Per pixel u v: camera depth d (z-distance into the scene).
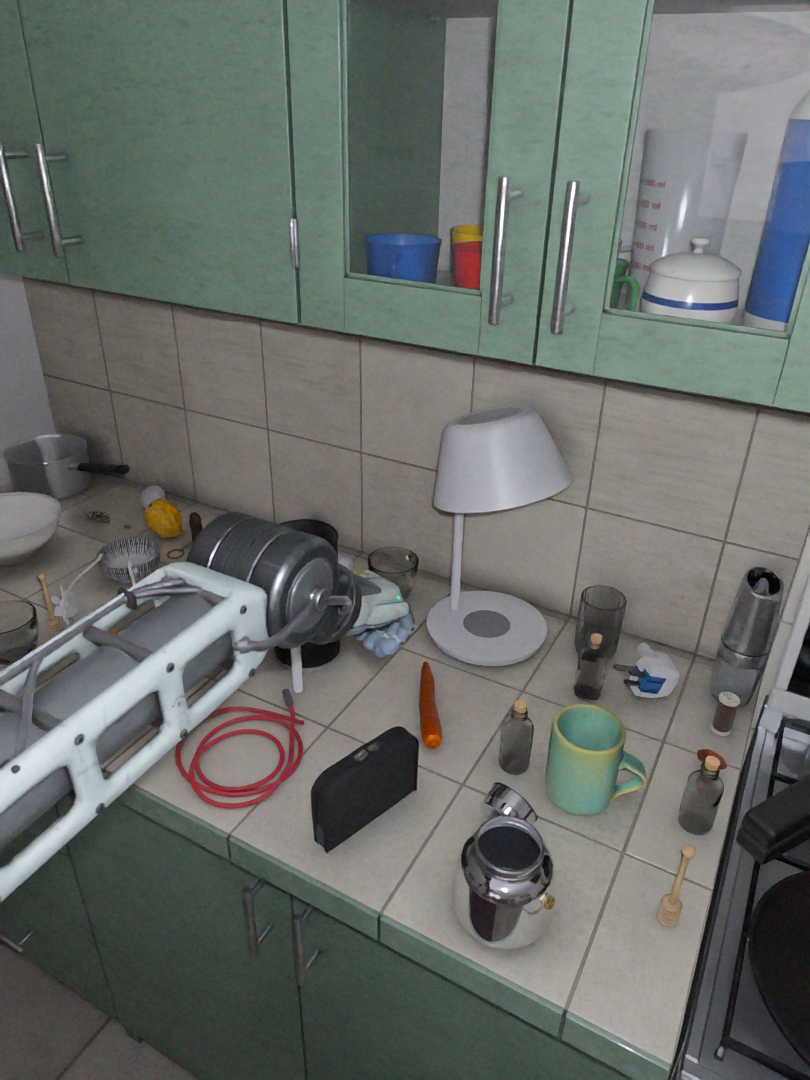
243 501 1.530
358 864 0.854
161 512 1.430
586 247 0.711
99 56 0.876
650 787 0.960
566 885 0.837
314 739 1.019
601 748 0.952
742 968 0.801
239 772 0.966
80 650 0.441
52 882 1.330
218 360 1.403
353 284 0.845
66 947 1.439
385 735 0.889
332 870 0.847
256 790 0.934
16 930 1.538
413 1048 0.973
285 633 0.486
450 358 1.176
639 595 1.194
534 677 1.138
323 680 1.121
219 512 1.562
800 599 1.075
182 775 0.956
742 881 0.891
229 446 1.483
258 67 0.790
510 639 1.188
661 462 1.087
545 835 0.894
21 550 1.328
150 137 0.890
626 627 1.230
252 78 0.798
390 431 1.287
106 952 1.349
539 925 0.763
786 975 0.752
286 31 0.765
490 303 0.736
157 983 1.296
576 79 0.657
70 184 0.979
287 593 0.491
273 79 0.788
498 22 0.670
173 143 0.879
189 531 1.491
